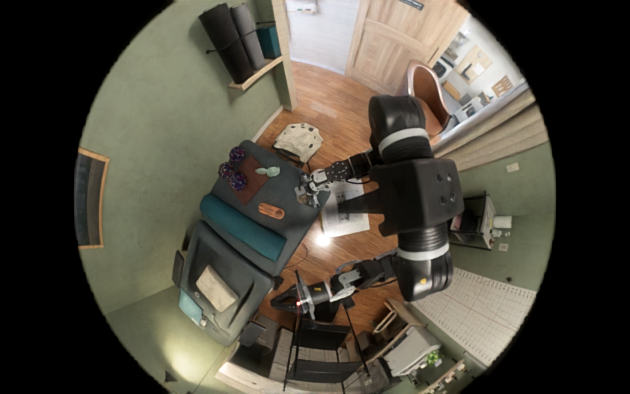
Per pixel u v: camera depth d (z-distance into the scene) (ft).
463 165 2.047
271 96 3.807
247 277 2.297
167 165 1.857
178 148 1.966
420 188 0.445
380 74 3.973
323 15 2.050
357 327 3.978
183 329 1.664
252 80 2.130
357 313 4.069
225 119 2.842
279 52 2.060
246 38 1.197
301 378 1.128
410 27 1.156
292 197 2.464
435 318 2.185
